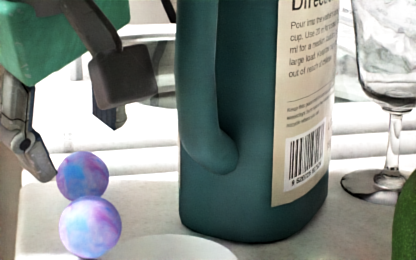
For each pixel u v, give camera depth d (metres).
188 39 0.352
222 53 0.393
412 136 0.635
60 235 0.398
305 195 0.436
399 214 0.354
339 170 0.548
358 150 0.617
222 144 0.383
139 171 0.575
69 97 0.727
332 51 0.444
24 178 0.562
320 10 0.409
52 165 0.428
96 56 0.304
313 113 0.425
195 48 0.352
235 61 0.391
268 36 0.385
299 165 0.421
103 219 0.393
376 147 0.621
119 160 0.574
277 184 0.412
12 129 0.392
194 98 0.360
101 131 0.616
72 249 0.395
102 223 0.392
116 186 0.513
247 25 0.384
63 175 0.466
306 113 0.415
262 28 0.383
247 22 0.383
